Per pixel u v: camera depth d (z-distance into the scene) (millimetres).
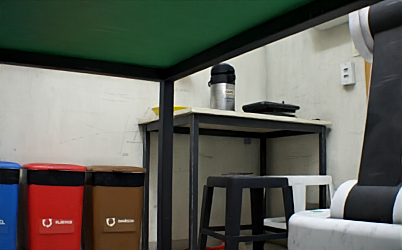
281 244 2558
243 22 771
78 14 727
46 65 973
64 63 996
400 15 787
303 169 2469
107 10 712
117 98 2274
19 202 1938
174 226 2370
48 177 1757
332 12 626
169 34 845
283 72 2691
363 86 2130
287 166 2591
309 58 2494
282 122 2121
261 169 2691
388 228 636
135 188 1970
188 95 2512
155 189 2335
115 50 957
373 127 783
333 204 793
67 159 2093
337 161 2247
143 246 2202
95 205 1874
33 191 1722
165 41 891
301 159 2491
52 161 2051
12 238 1657
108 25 788
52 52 966
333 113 2300
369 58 898
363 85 2130
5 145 1934
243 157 2677
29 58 953
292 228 843
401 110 734
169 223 1095
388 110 762
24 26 778
